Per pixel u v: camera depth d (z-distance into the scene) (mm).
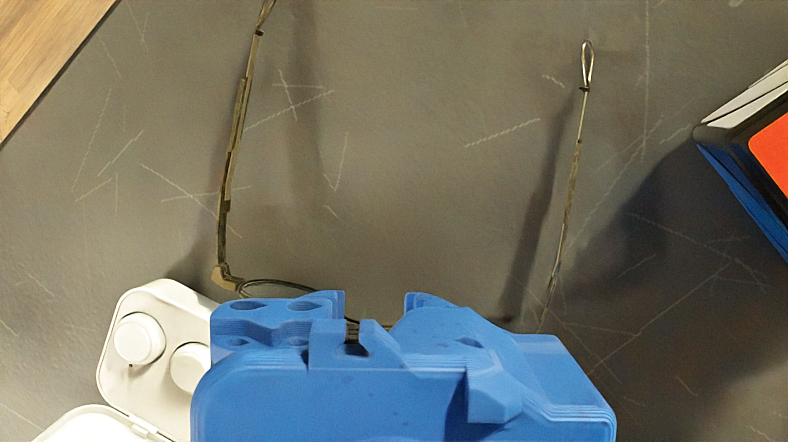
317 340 98
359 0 226
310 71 234
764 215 174
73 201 266
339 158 236
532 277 226
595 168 216
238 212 249
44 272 274
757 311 210
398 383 100
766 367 212
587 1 209
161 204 256
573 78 213
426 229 232
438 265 233
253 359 99
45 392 283
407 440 101
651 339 219
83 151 261
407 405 101
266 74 238
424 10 221
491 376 100
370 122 232
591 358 225
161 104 250
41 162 267
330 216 240
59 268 272
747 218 207
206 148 248
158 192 256
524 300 227
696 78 205
